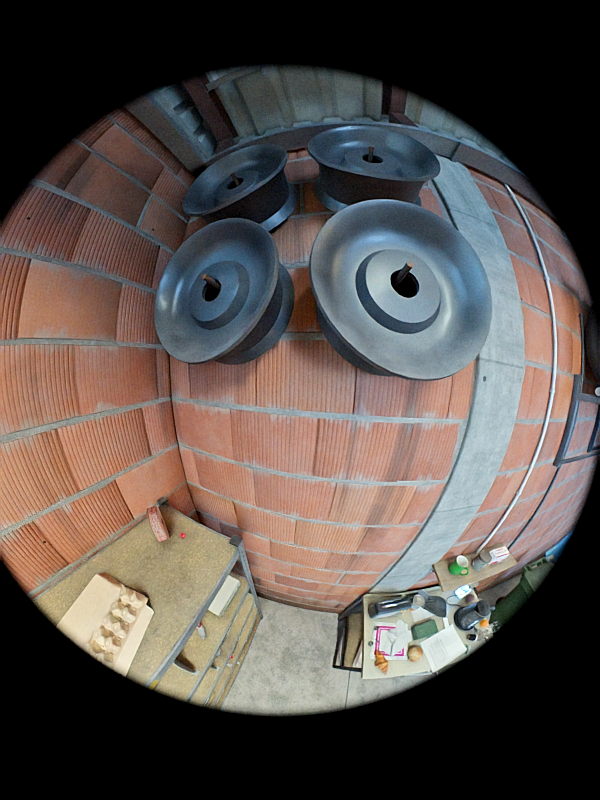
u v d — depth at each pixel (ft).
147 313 1.629
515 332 0.657
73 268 0.586
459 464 1.094
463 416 1.103
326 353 1.488
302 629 1.786
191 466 2.311
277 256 0.858
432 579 1.251
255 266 1.122
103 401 1.192
